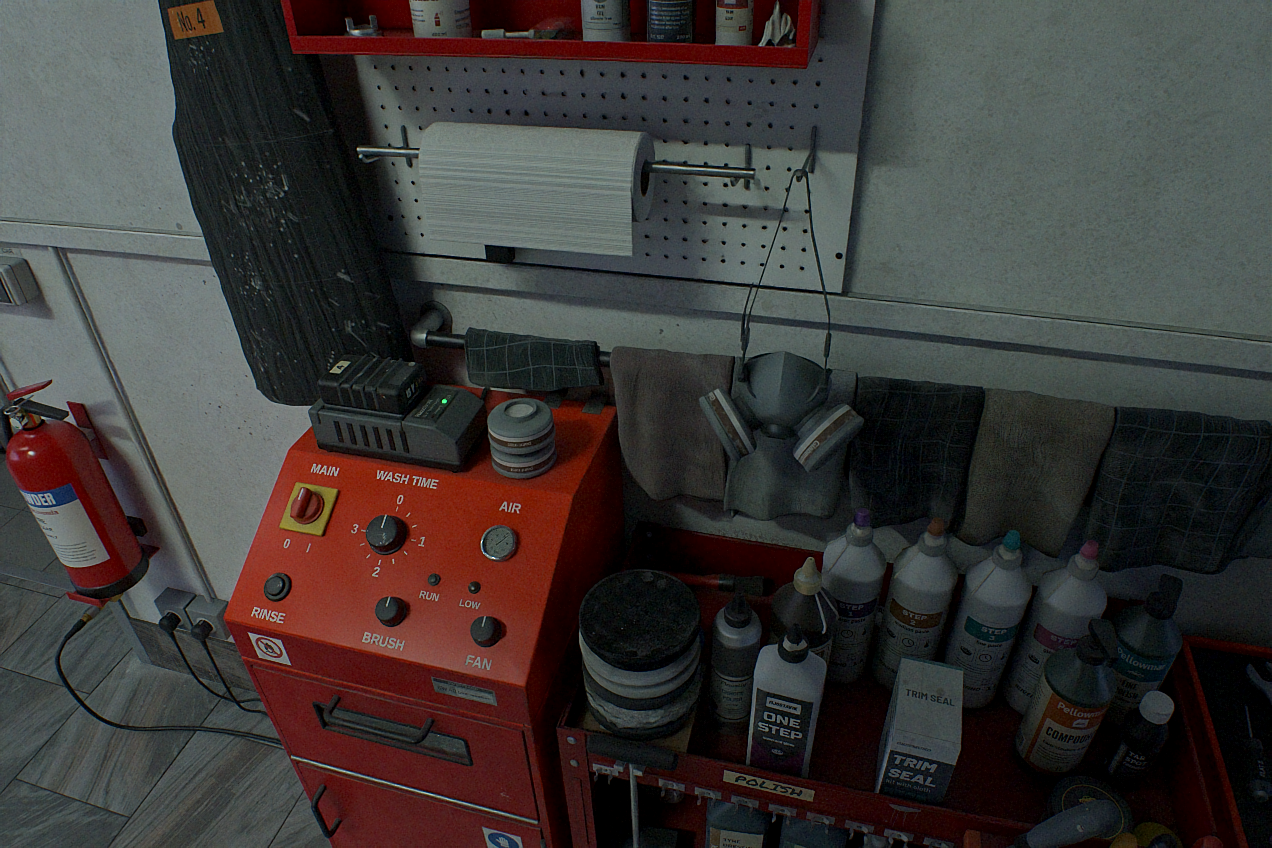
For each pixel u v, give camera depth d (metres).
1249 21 0.802
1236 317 0.967
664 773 1.060
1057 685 0.981
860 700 1.177
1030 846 0.900
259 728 2.008
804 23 0.780
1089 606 1.018
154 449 1.653
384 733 1.077
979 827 0.958
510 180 0.951
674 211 1.059
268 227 1.105
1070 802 0.989
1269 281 0.935
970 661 1.108
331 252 1.115
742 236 1.054
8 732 2.000
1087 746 1.024
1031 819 1.025
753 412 0.989
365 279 1.141
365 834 1.365
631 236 0.950
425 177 0.977
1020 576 1.042
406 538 1.104
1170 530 1.060
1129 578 1.217
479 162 0.954
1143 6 0.821
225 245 1.162
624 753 1.003
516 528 1.087
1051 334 1.015
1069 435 1.016
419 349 1.324
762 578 1.335
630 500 1.389
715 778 1.037
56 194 1.342
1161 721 0.972
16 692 2.098
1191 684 1.138
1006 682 1.163
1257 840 0.961
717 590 1.355
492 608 1.047
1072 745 1.009
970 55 0.890
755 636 1.032
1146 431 0.989
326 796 1.321
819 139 0.962
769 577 1.360
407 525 1.112
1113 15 0.833
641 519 1.407
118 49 1.158
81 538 1.633
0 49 1.209
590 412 1.242
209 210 1.167
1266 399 1.012
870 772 1.086
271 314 1.189
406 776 1.208
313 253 1.116
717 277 1.095
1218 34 0.816
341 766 1.246
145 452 1.647
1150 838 0.976
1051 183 0.941
